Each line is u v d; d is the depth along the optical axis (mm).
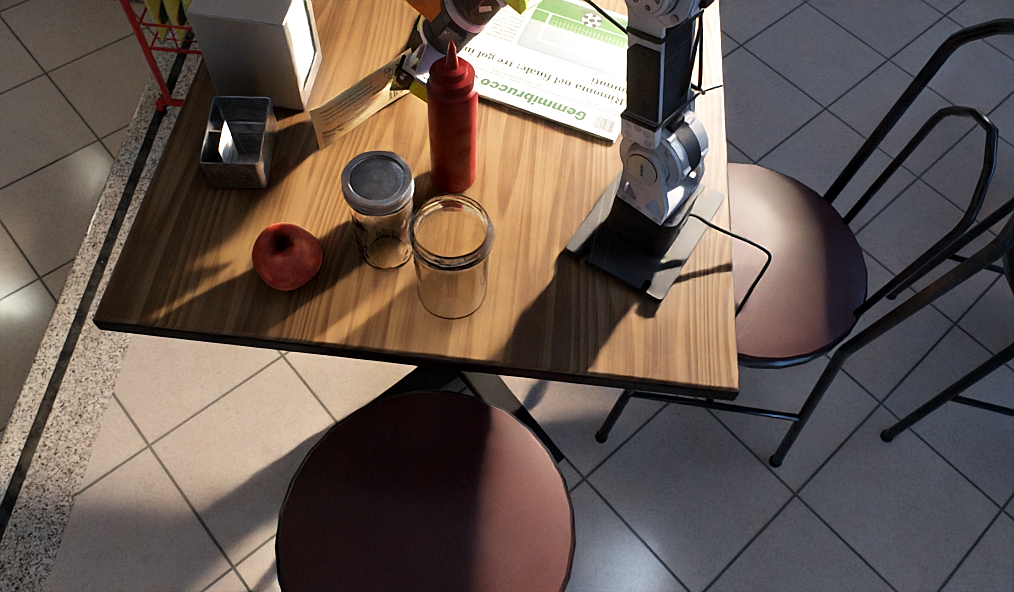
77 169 1989
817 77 2156
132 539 1420
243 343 841
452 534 1014
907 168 2013
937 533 1537
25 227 1893
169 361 1598
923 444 1630
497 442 1082
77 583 1376
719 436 1605
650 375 839
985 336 1774
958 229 1015
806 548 1503
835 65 2186
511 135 994
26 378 1560
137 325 829
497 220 926
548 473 1067
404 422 1086
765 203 1328
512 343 846
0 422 1651
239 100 937
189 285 852
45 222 1904
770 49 2199
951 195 1978
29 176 1968
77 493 1453
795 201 1336
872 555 1506
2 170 1971
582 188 960
